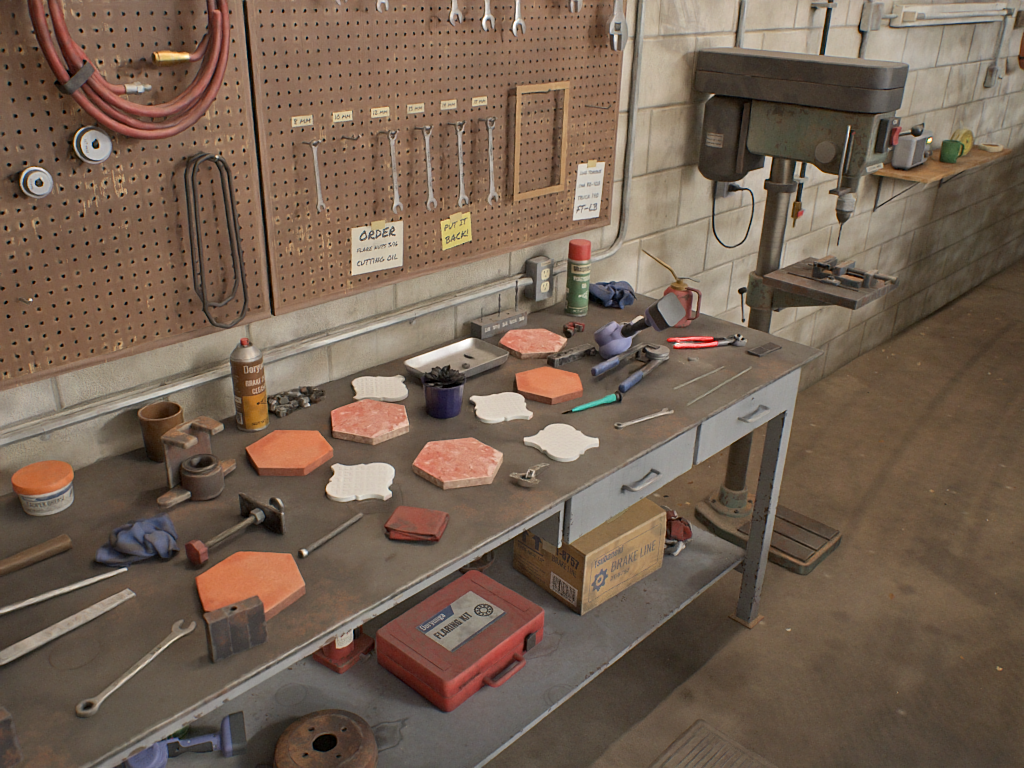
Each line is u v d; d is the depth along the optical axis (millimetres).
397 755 1974
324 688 2150
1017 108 5258
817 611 2794
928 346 4823
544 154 2406
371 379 2114
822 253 3936
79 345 1658
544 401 2044
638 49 2560
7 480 1665
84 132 1507
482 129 2215
